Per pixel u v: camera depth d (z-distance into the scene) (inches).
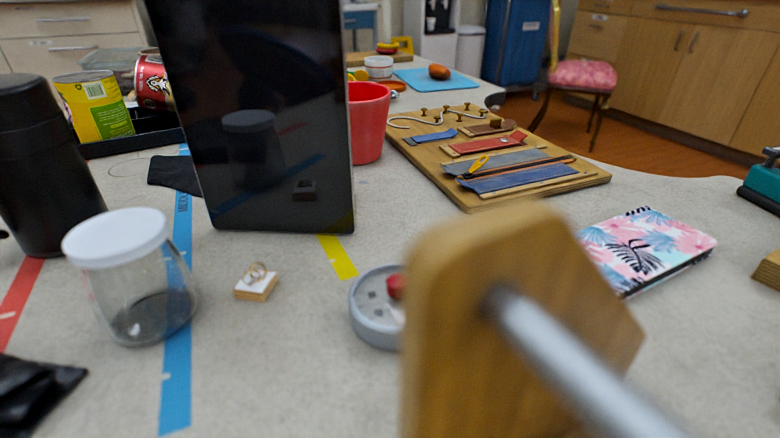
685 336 11.92
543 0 117.03
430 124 26.27
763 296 13.36
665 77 99.43
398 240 16.10
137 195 19.27
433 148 22.81
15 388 9.67
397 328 10.97
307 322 12.39
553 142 102.83
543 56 137.88
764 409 9.95
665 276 13.93
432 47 111.40
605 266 13.74
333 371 10.89
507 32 118.65
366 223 17.16
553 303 5.18
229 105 13.56
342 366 11.03
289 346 11.61
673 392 10.35
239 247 15.70
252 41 12.37
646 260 14.02
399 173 21.30
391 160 22.72
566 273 4.94
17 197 13.56
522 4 114.71
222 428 9.55
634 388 3.20
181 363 11.11
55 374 10.68
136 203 18.62
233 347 11.58
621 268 13.65
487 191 18.11
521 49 122.35
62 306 12.98
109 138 23.38
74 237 10.45
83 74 22.90
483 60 131.90
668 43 97.01
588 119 118.24
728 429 9.52
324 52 12.41
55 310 12.83
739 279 14.08
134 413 9.87
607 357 7.55
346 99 13.22
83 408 9.99
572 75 90.09
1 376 9.54
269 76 12.93
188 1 11.86
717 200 18.83
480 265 3.91
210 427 9.57
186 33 12.36
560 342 3.56
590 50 117.02
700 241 14.98
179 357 11.28
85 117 22.39
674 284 13.86
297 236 16.34
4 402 9.32
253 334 11.99
